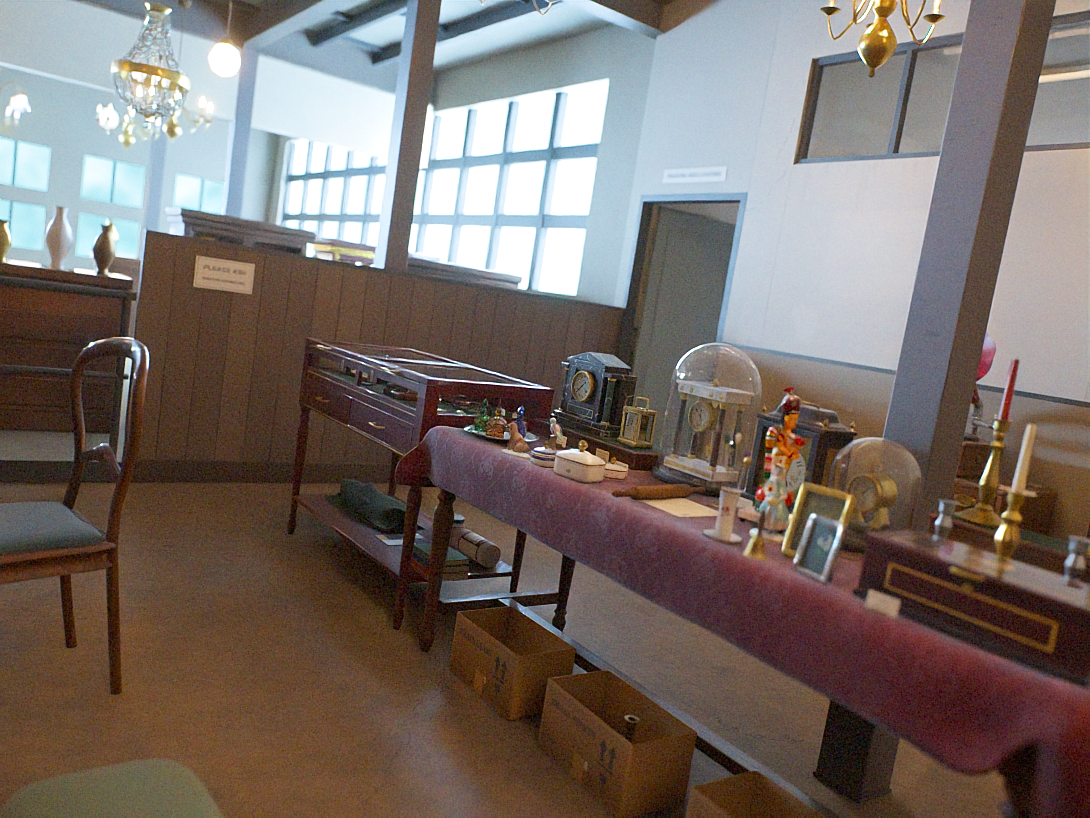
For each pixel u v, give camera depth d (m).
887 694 1.488
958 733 1.394
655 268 6.129
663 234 6.112
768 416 2.372
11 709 2.215
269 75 7.867
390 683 2.681
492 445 2.747
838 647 1.578
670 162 5.827
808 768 2.551
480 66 8.141
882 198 4.514
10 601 2.848
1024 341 3.894
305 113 8.113
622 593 3.905
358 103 8.385
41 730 2.143
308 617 3.093
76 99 11.255
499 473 2.527
